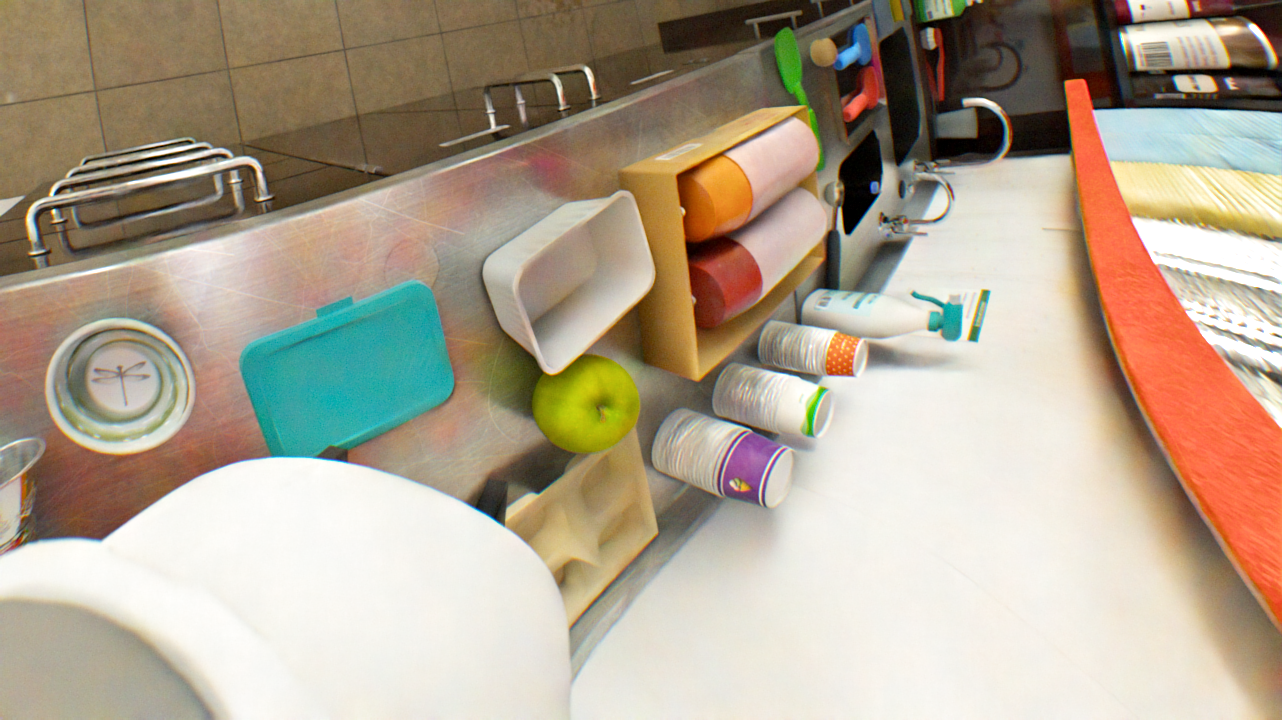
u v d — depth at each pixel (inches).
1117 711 12.91
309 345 14.08
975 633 13.82
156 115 44.12
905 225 38.45
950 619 14.07
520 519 15.38
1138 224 21.36
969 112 55.60
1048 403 19.46
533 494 17.00
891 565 15.40
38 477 9.46
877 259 38.55
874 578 15.17
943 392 22.08
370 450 14.47
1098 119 32.67
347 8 56.66
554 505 16.75
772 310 23.28
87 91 41.16
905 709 12.84
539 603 2.16
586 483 18.57
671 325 20.50
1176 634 13.93
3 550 8.19
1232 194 21.29
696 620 15.26
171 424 11.04
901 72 54.59
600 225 20.51
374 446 14.58
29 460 9.22
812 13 61.68
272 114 50.13
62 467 9.77
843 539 16.62
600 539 18.34
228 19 49.42
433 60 61.42
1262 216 20.26
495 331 17.91
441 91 61.25
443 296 17.10
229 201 18.92
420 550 2.20
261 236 14.33
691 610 15.63
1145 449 17.49
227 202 18.78
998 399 20.34
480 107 35.70
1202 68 34.68
